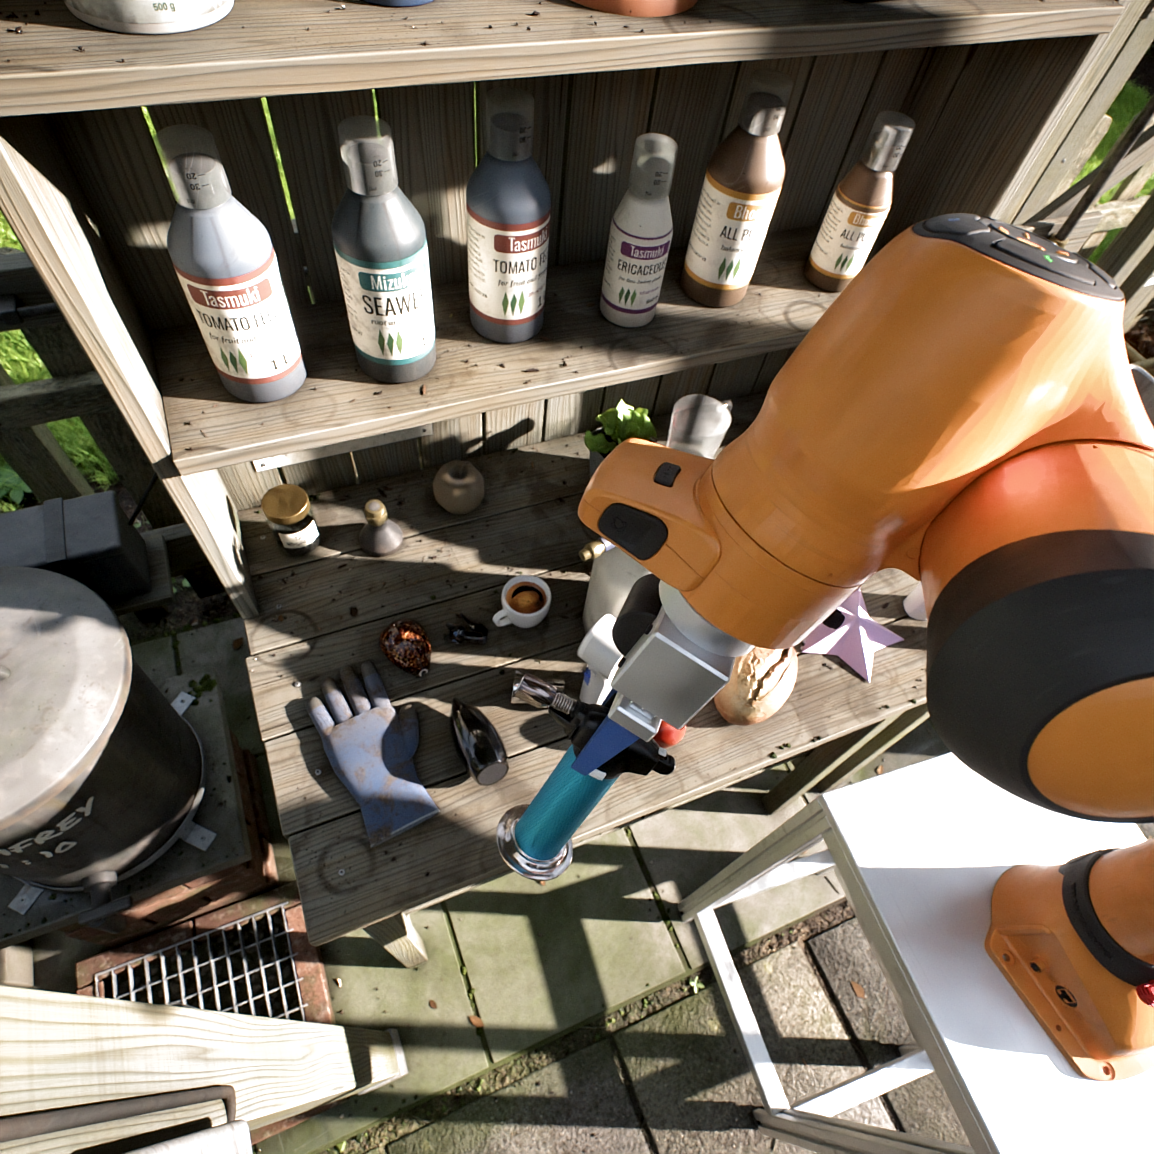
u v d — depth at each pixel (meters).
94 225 0.657
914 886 0.848
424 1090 1.403
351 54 0.477
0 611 0.939
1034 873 0.822
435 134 0.728
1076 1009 0.758
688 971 1.562
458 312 0.843
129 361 0.632
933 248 0.232
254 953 1.490
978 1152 0.753
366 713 0.882
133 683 1.002
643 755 0.445
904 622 1.053
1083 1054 0.763
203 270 0.607
